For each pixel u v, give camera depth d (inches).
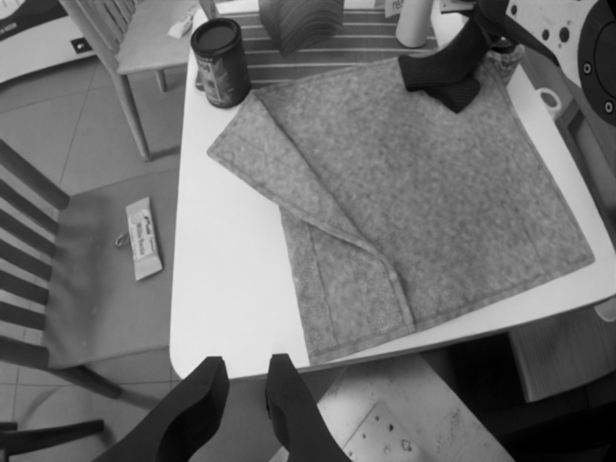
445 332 13.78
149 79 65.38
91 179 55.18
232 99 19.32
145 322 26.95
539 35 6.66
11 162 26.18
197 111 19.93
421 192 16.60
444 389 22.29
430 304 14.18
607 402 29.77
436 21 22.94
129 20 45.68
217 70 17.58
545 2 6.27
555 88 36.51
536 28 6.70
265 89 20.04
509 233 15.41
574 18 5.63
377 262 14.77
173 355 13.88
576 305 13.84
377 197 16.59
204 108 20.01
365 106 19.26
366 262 14.95
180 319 14.54
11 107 65.69
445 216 15.96
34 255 49.31
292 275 14.99
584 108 29.32
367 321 13.85
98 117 61.66
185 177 17.85
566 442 20.05
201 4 17.98
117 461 4.22
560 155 17.49
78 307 27.68
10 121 63.66
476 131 18.18
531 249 15.00
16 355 22.66
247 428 38.26
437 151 17.66
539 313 13.84
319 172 17.37
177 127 59.14
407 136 18.18
